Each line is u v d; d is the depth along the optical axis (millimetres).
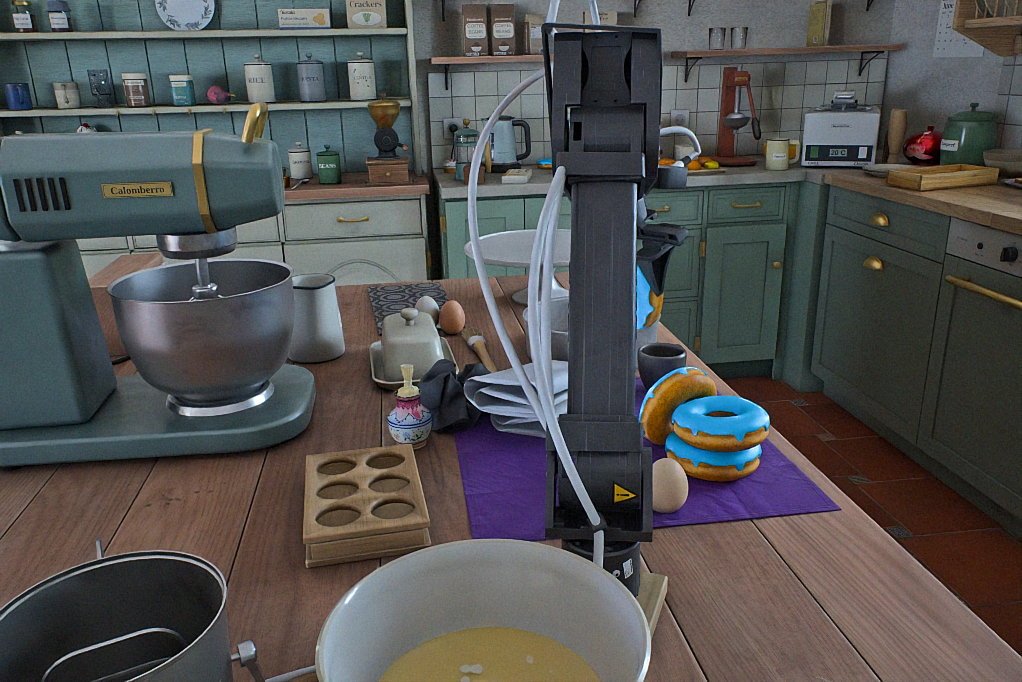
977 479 2428
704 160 3301
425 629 578
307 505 768
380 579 558
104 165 869
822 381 3417
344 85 3438
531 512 805
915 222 2640
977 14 2874
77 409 942
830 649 614
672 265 3324
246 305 910
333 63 3405
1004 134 3075
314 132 3480
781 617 649
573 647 565
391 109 3090
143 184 877
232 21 3303
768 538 755
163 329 890
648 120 646
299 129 3468
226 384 936
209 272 1069
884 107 3809
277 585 705
